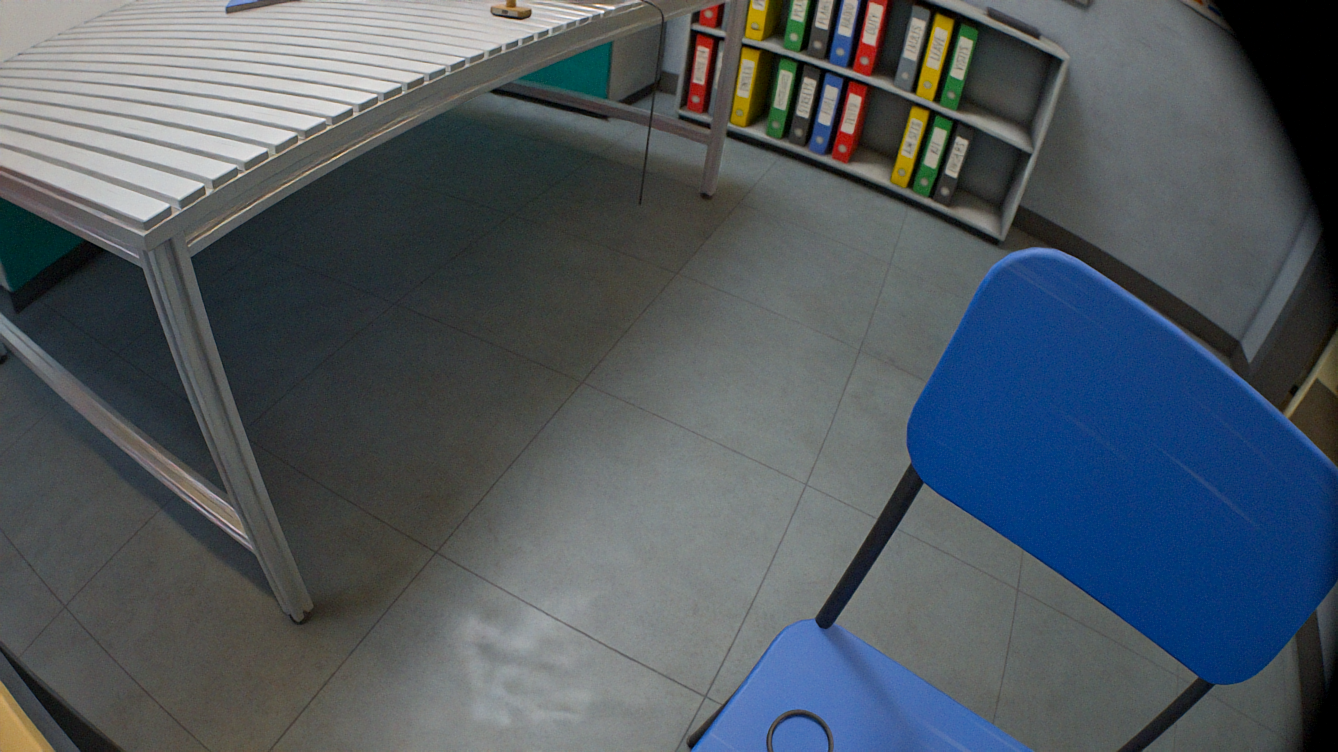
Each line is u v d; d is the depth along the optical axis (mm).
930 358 1645
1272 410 278
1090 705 1023
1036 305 378
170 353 1526
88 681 996
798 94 2185
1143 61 1504
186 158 620
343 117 693
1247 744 909
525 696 1054
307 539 1218
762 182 2200
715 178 2033
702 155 2302
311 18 995
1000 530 463
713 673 1089
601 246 1857
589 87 2364
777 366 1576
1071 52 1674
